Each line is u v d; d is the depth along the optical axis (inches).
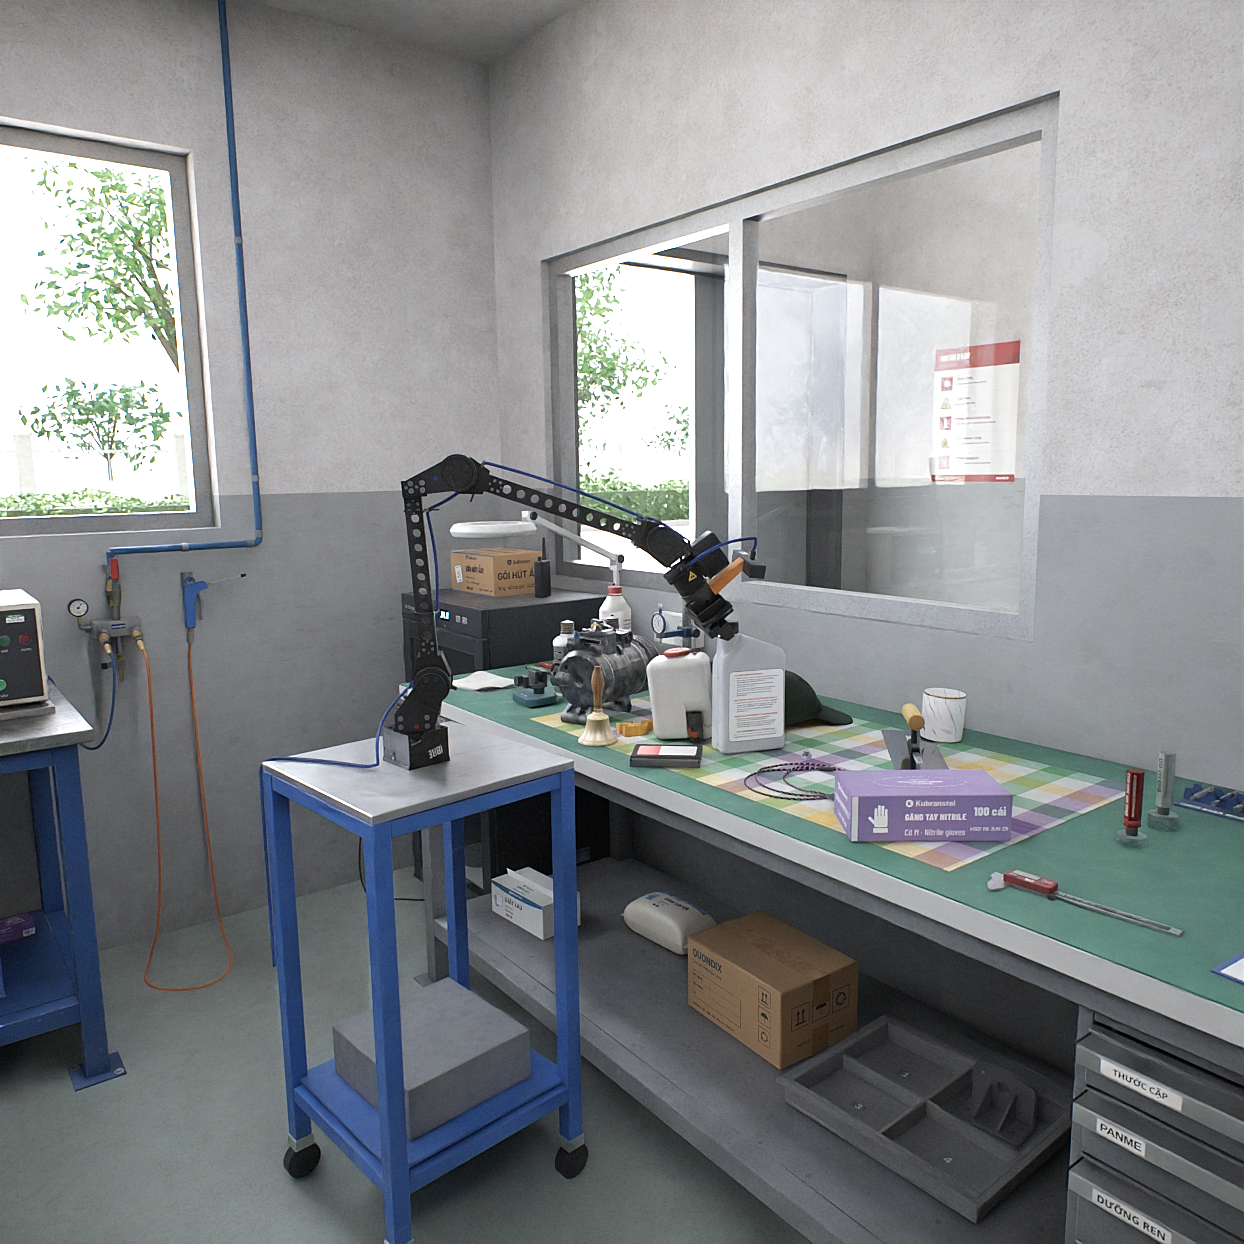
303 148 119.32
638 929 100.80
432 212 130.26
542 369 129.80
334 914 124.18
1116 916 47.78
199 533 116.98
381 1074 64.43
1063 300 73.10
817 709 83.35
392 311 128.43
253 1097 87.93
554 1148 80.76
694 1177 77.23
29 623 91.40
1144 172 67.66
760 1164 67.56
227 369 116.84
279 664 124.56
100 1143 82.16
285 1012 75.43
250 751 123.56
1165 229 66.96
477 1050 73.09
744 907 108.64
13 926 101.56
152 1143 82.07
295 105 118.20
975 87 76.95
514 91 128.37
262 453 120.39
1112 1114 44.85
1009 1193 64.07
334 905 126.77
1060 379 73.90
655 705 79.29
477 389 137.18
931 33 79.51
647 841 121.86
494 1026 76.21
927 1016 85.39
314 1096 75.12
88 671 111.40
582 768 76.65
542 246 126.88
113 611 110.40
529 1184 76.73
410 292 129.64
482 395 137.76
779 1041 77.63
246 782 123.69
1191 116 64.98
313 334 122.54
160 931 119.35
